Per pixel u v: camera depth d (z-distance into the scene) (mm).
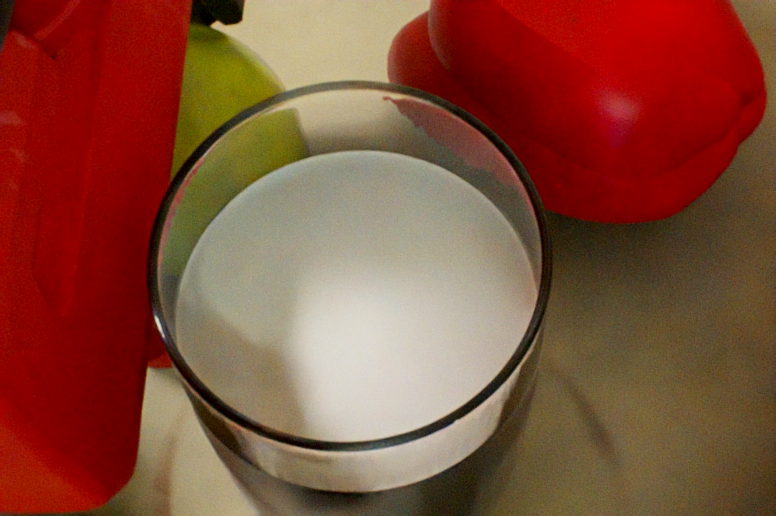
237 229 428
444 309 419
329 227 428
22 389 383
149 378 540
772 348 536
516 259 423
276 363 415
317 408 411
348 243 426
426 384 412
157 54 445
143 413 536
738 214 552
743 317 540
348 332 418
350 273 423
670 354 536
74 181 412
